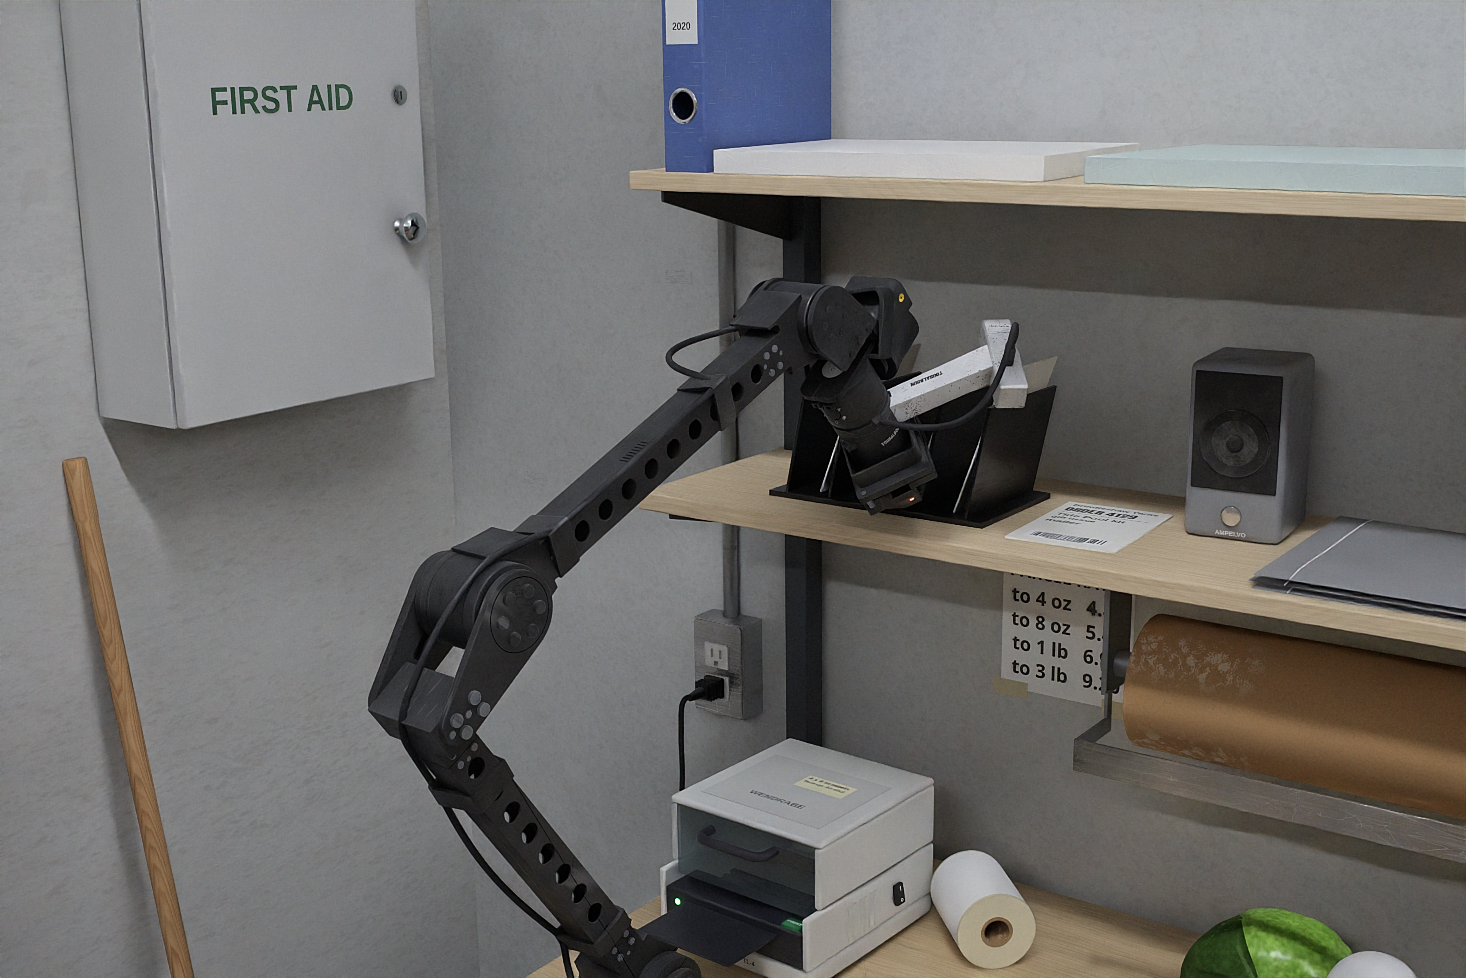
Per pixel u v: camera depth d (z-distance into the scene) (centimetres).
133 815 201.0
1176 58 165.6
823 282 194.3
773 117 174.3
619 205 209.4
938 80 181.0
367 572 225.5
